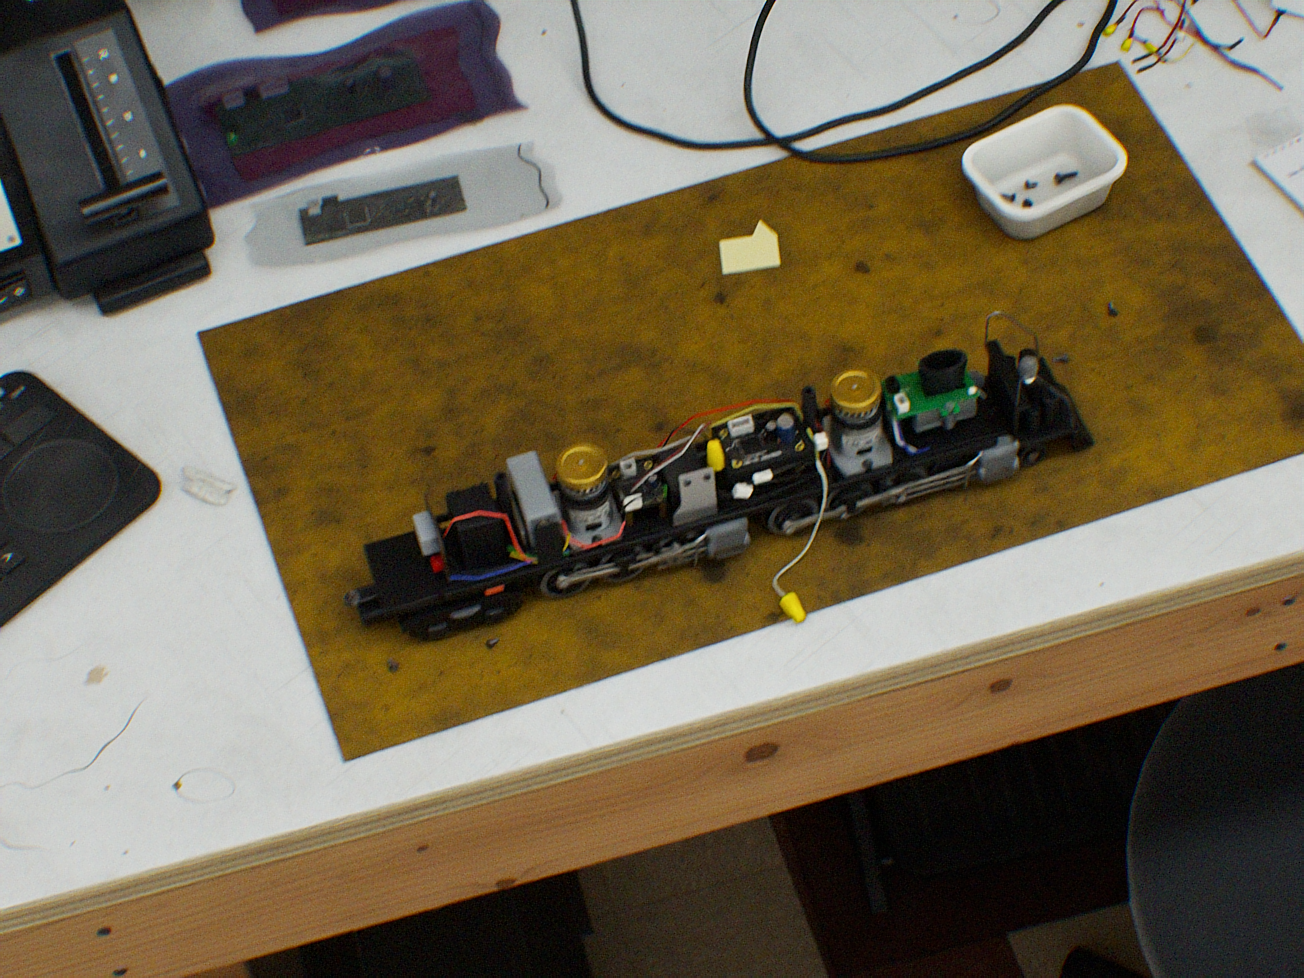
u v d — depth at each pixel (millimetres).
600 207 1893
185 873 1625
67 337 1857
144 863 1618
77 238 1828
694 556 1700
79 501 1759
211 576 1735
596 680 1669
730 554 1699
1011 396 1694
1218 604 1711
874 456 1701
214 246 1896
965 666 1684
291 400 1809
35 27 1834
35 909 1612
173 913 1651
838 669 1666
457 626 1684
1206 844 2031
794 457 1676
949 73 1947
